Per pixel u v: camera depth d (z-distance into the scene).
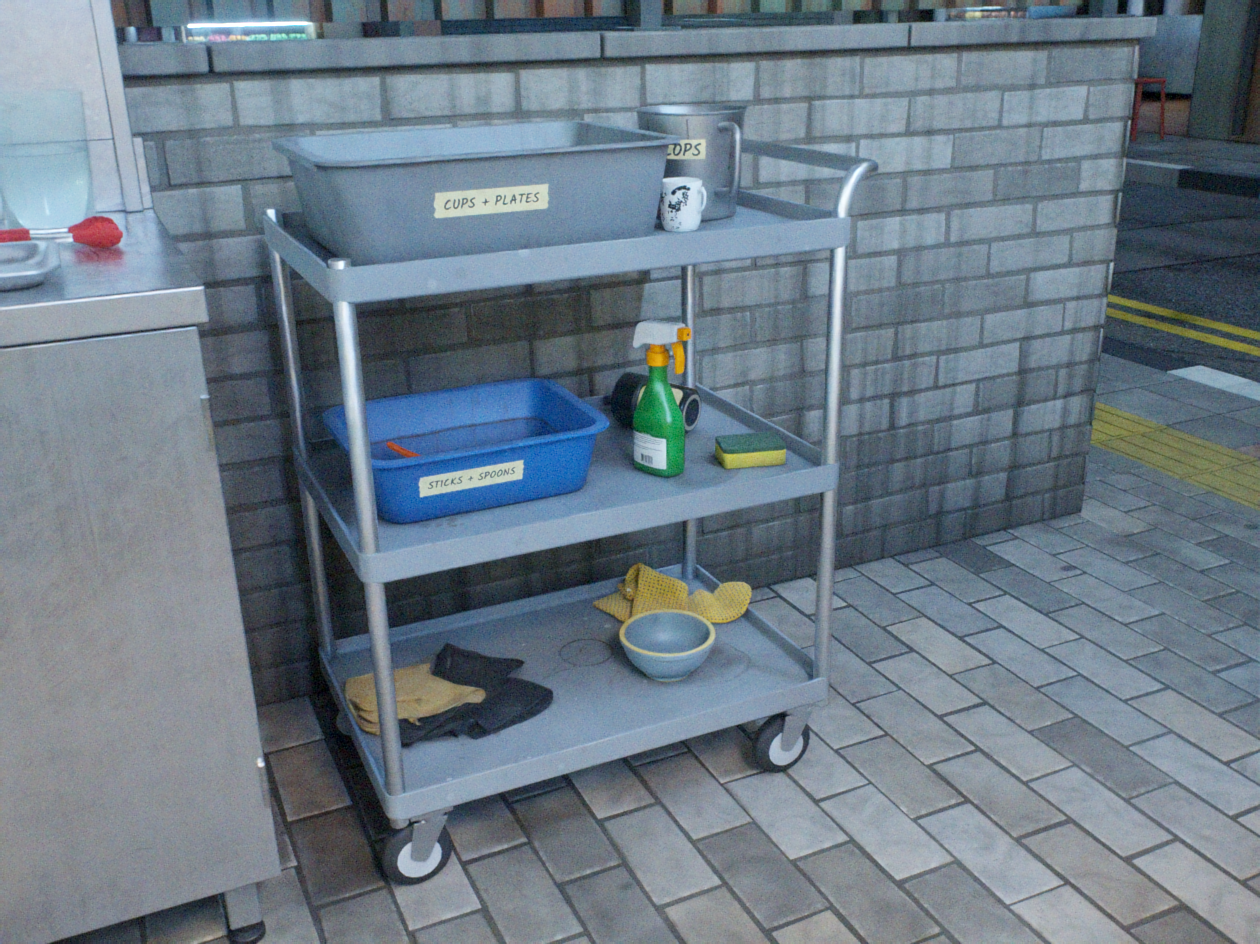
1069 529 2.770
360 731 1.770
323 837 1.783
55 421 1.222
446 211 1.435
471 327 2.063
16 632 1.272
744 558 2.475
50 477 1.237
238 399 1.931
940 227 2.415
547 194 1.480
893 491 2.587
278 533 2.031
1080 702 2.087
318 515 1.883
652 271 2.171
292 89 1.817
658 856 1.726
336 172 1.374
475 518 1.616
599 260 1.461
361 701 1.811
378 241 1.416
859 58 2.215
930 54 2.278
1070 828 1.769
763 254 1.557
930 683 2.155
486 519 1.612
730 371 2.311
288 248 1.547
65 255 1.399
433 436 1.818
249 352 1.916
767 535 2.478
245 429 1.951
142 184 1.719
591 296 2.138
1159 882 1.659
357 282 1.345
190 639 1.355
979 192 2.427
